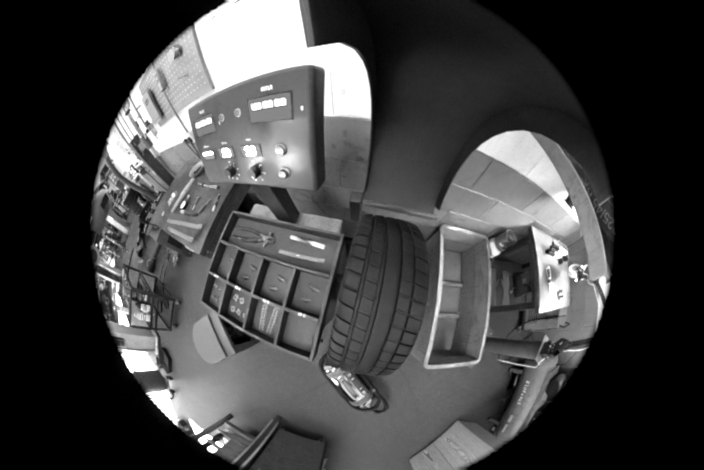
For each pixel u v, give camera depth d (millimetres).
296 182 336
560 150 90
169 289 1182
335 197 1039
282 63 308
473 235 933
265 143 271
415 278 358
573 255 599
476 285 910
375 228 460
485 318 700
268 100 200
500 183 545
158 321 925
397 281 361
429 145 497
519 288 951
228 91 177
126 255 1244
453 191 718
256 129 248
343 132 581
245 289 477
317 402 873
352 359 333
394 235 440
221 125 238
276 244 586
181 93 269
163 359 641
